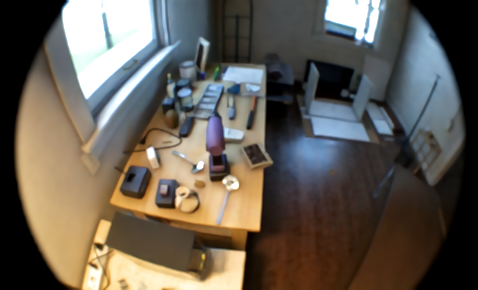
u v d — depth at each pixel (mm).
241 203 738
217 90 1218
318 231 1396
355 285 727
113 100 772
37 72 303
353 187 1661
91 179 646
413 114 2040
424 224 892
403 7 1605
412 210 987
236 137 928
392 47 2178
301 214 1502
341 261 1208
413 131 1885
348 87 2630
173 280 557
